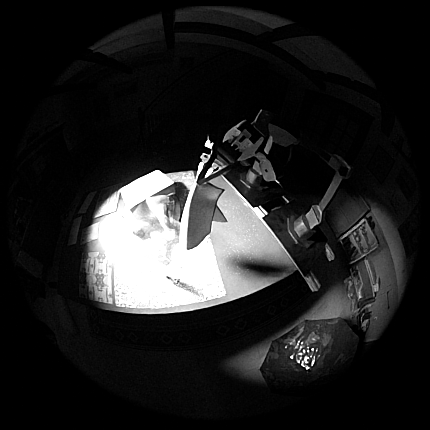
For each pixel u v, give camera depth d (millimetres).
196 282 401
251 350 591
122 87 1369
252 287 404
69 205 1287
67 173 1186
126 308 278
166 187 549
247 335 715
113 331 485
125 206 577
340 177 251
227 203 673
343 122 922
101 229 461
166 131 2412
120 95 1559
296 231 525
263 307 908
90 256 356
